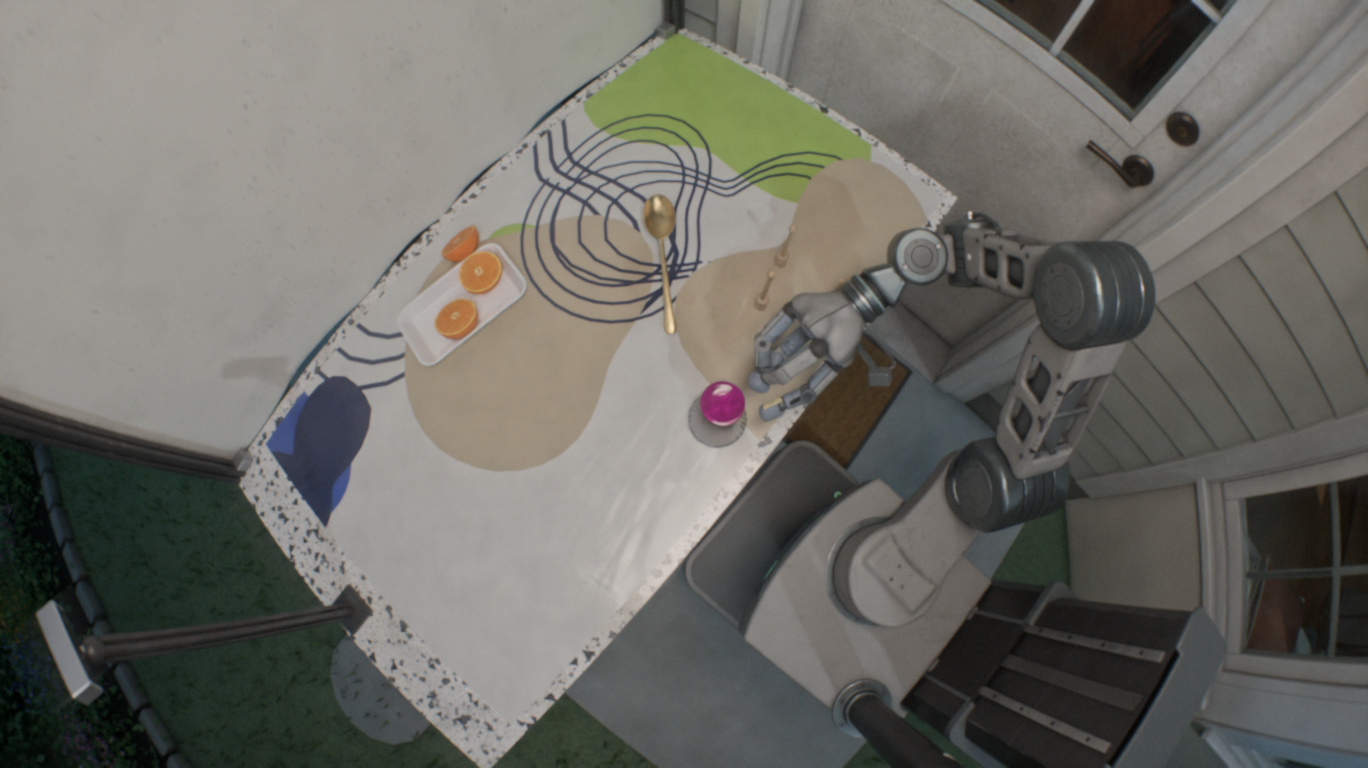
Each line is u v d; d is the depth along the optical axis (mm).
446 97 703
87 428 422
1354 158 231
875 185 882
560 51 827
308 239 654
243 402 716
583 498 760
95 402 432
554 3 724
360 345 819
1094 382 443
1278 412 586
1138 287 347
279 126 498
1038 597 567
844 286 634
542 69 831
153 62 292
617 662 1393
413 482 765
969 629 661
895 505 727
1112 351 392
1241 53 358
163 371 532
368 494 760
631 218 866
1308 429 519
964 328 1471
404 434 783
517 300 821
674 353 810
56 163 249
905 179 887
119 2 212
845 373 1574
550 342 816
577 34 822
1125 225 757
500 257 830
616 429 783
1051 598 549
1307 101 264
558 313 827
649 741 1334
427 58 619
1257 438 661
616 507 757
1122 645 371
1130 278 347
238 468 742
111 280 395
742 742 1331
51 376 348
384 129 641
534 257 851
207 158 428
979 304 1339
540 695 691
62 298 331
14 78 147
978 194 1049
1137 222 724
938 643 676
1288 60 290
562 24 777
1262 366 575
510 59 750
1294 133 301
